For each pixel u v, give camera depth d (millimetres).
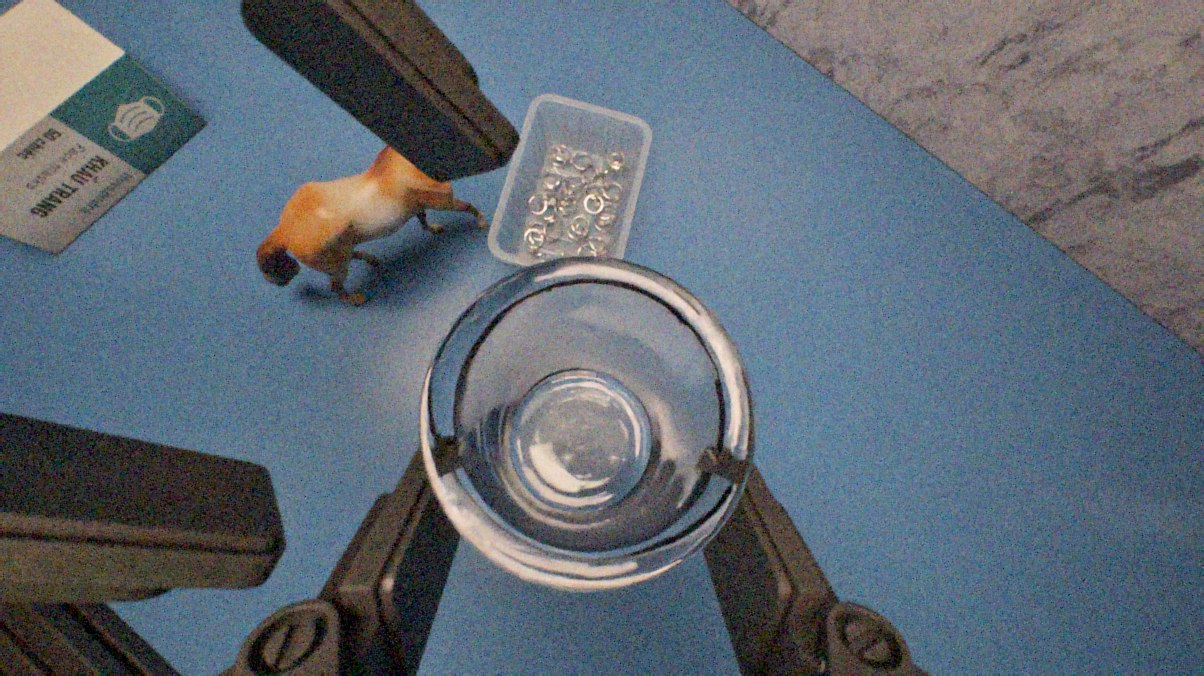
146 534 52
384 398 405
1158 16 330
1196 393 482
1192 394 481
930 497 432
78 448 61
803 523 416
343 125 455
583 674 374
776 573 74
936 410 451
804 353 450
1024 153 454
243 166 437
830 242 479
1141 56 351
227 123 445
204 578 56
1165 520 449
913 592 412
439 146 77
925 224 494
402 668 75
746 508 87
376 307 421
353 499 385
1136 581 433
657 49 509
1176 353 490
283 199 434
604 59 500
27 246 404
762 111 505
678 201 472
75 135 365
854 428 439
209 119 444
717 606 394
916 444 441
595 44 503
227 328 405
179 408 388
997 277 489
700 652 386
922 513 428
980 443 448
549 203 443
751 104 506
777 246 472
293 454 388
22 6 359
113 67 359
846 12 460
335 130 453
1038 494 442
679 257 459
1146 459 461
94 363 389
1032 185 472
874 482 430
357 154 450
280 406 395
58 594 53
